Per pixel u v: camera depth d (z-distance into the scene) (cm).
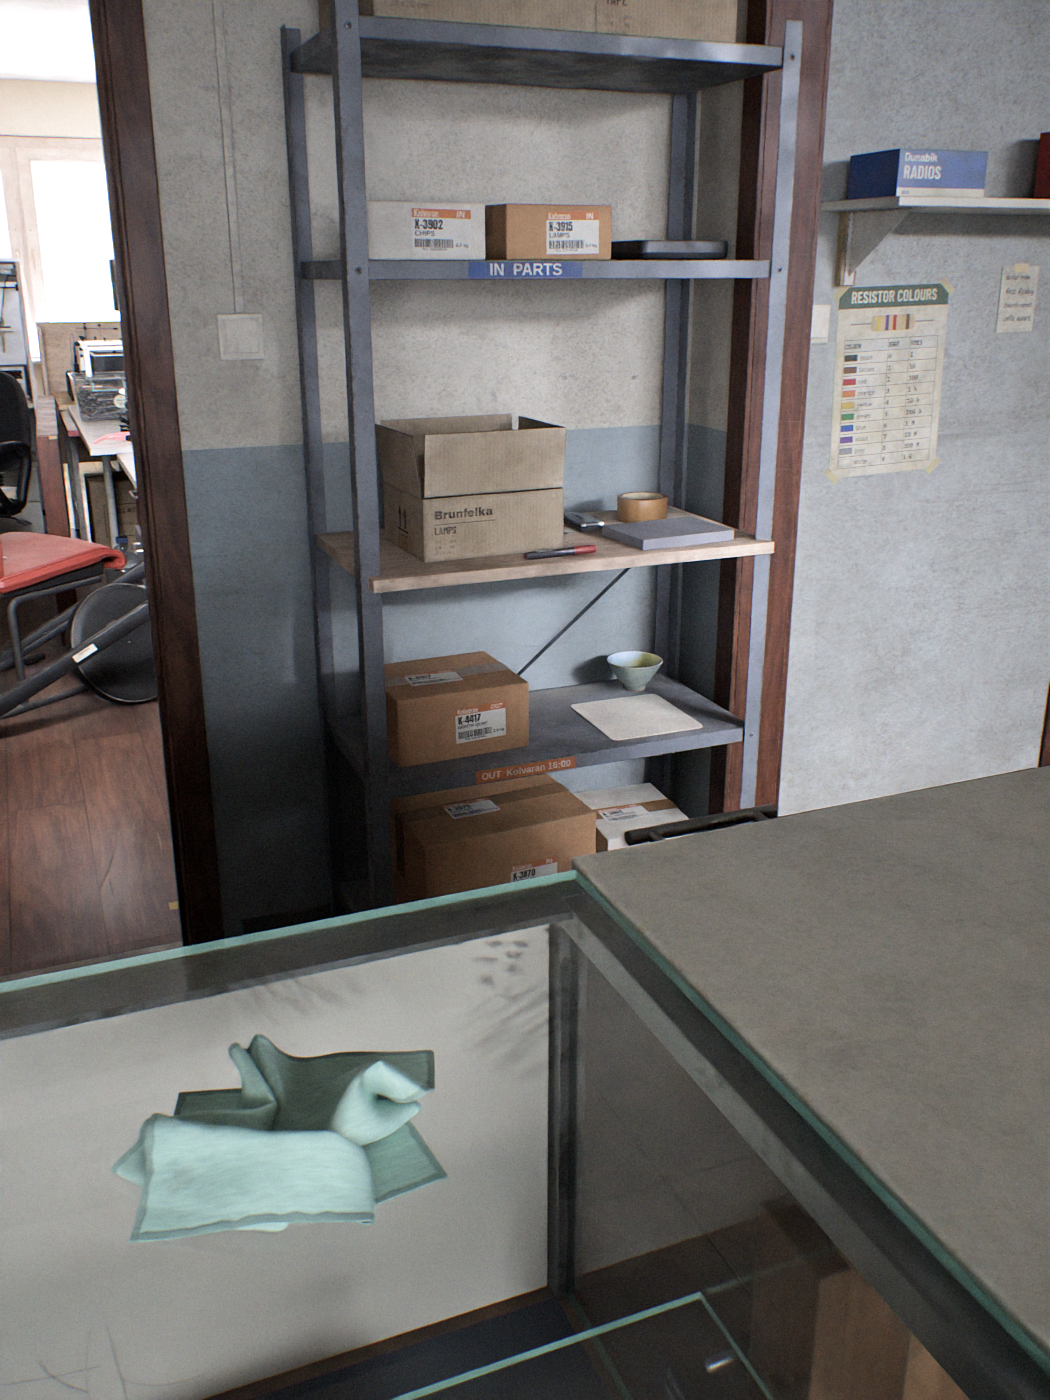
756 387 238.7
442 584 204.8
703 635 267.1
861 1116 62.6
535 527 218.5
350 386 193.4
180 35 204.9
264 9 208.6
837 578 289.3
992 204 245.0
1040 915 82.0
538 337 244.0
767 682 260.2
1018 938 79.2
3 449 506.4
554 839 237.1
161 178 210.0
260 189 216.5
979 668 314.8
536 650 264.1
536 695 260.2
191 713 237.6
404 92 221.0
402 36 181.1
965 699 316.1
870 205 244.6
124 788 337.9
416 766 223.2
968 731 319.7
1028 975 75.1
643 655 267.4
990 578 307.5
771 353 219.5
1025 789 101.9
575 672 269.4
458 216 199.0
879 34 253.3
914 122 262.3
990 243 278.6
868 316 271.7
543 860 237.3
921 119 262.8
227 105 209.6
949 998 72.7
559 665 267.3
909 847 91.7
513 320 241.0
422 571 206.0
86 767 352.2
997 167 273.5
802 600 287.3
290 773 250.5
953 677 312.3
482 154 229.5
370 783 213.6
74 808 325.4
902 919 81.6
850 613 293.8
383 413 236.4
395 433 212.8
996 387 291.0
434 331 235.6
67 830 312.6
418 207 196.5
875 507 287.6
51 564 391.9
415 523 213.1
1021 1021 70.5
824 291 265.8
